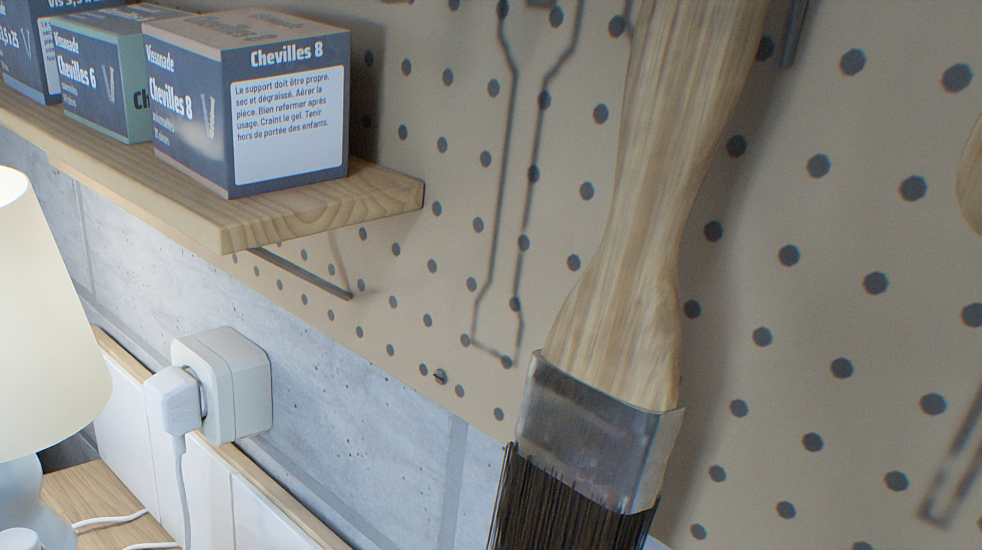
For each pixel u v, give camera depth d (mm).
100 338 907
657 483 297
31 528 843
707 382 313
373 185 399
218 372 638
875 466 273
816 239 265
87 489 978
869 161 246
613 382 286
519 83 337
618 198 266
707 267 298
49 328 695
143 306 819
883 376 262
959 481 254
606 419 291
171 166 442
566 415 306
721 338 302
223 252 379
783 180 267
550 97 328
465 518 511
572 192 334
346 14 406
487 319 396
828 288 267
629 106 254
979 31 216
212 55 367
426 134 388
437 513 536
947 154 230
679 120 242
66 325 711
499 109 350
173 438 688
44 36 532
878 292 256
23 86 577
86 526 927
